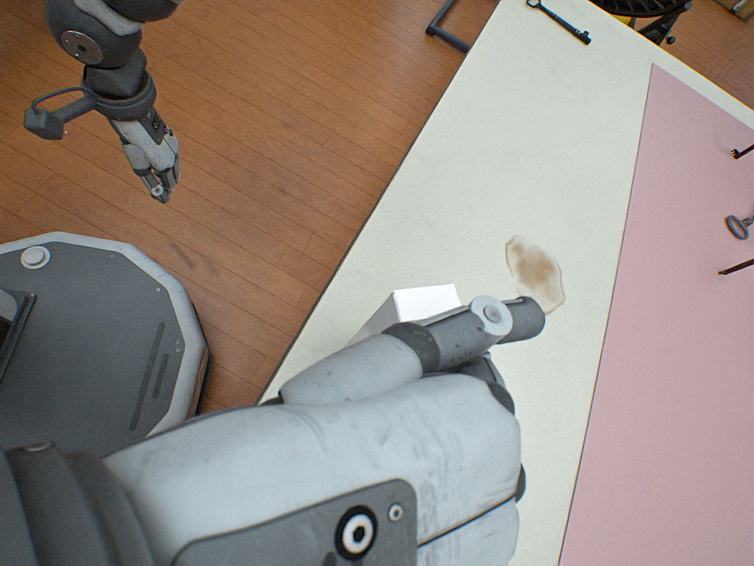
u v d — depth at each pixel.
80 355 0.694
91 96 0.369
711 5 2.678
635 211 0.477
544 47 0.559
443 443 0.077
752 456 0.389
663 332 0.417
